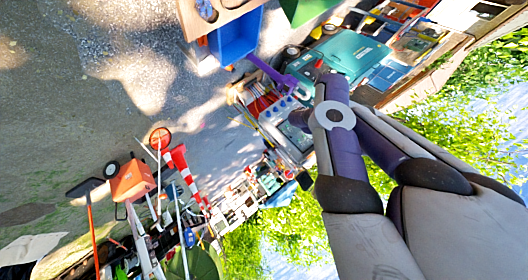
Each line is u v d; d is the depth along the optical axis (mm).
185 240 3381
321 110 97
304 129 164
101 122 1749
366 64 2485
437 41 2974
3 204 1764
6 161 1461
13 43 986
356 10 3050
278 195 10652
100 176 2397
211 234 11053
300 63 2698
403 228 63
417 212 62
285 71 2812
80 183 2235
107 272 4048
